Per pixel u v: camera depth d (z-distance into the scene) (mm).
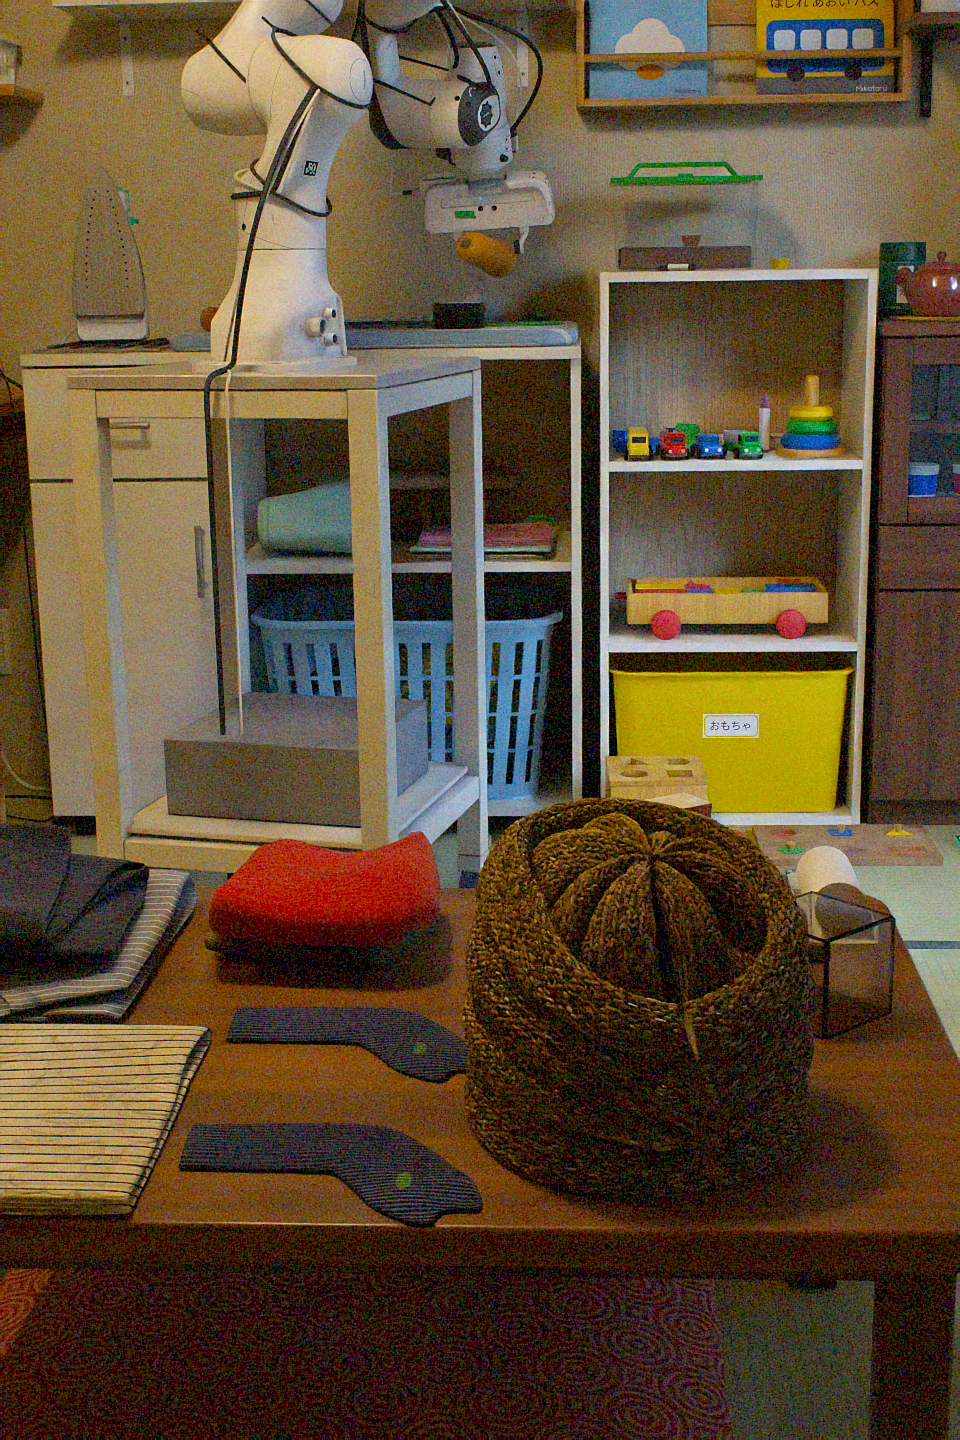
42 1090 1266
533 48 2694
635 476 3233
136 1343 1401
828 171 3128
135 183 3194
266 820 2370
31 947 1444
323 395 2140
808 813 3090
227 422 2149
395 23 2606
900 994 1435
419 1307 1450
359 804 2329
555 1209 1117
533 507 3260
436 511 3271
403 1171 1157
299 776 2343
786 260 3107
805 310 3152
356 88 2217
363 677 2205
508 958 1147
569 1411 1311
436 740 3021
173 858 2333
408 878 1484
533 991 1128
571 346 2830
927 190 3126
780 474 3219
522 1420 1300
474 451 2512
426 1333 1411
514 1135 1158
